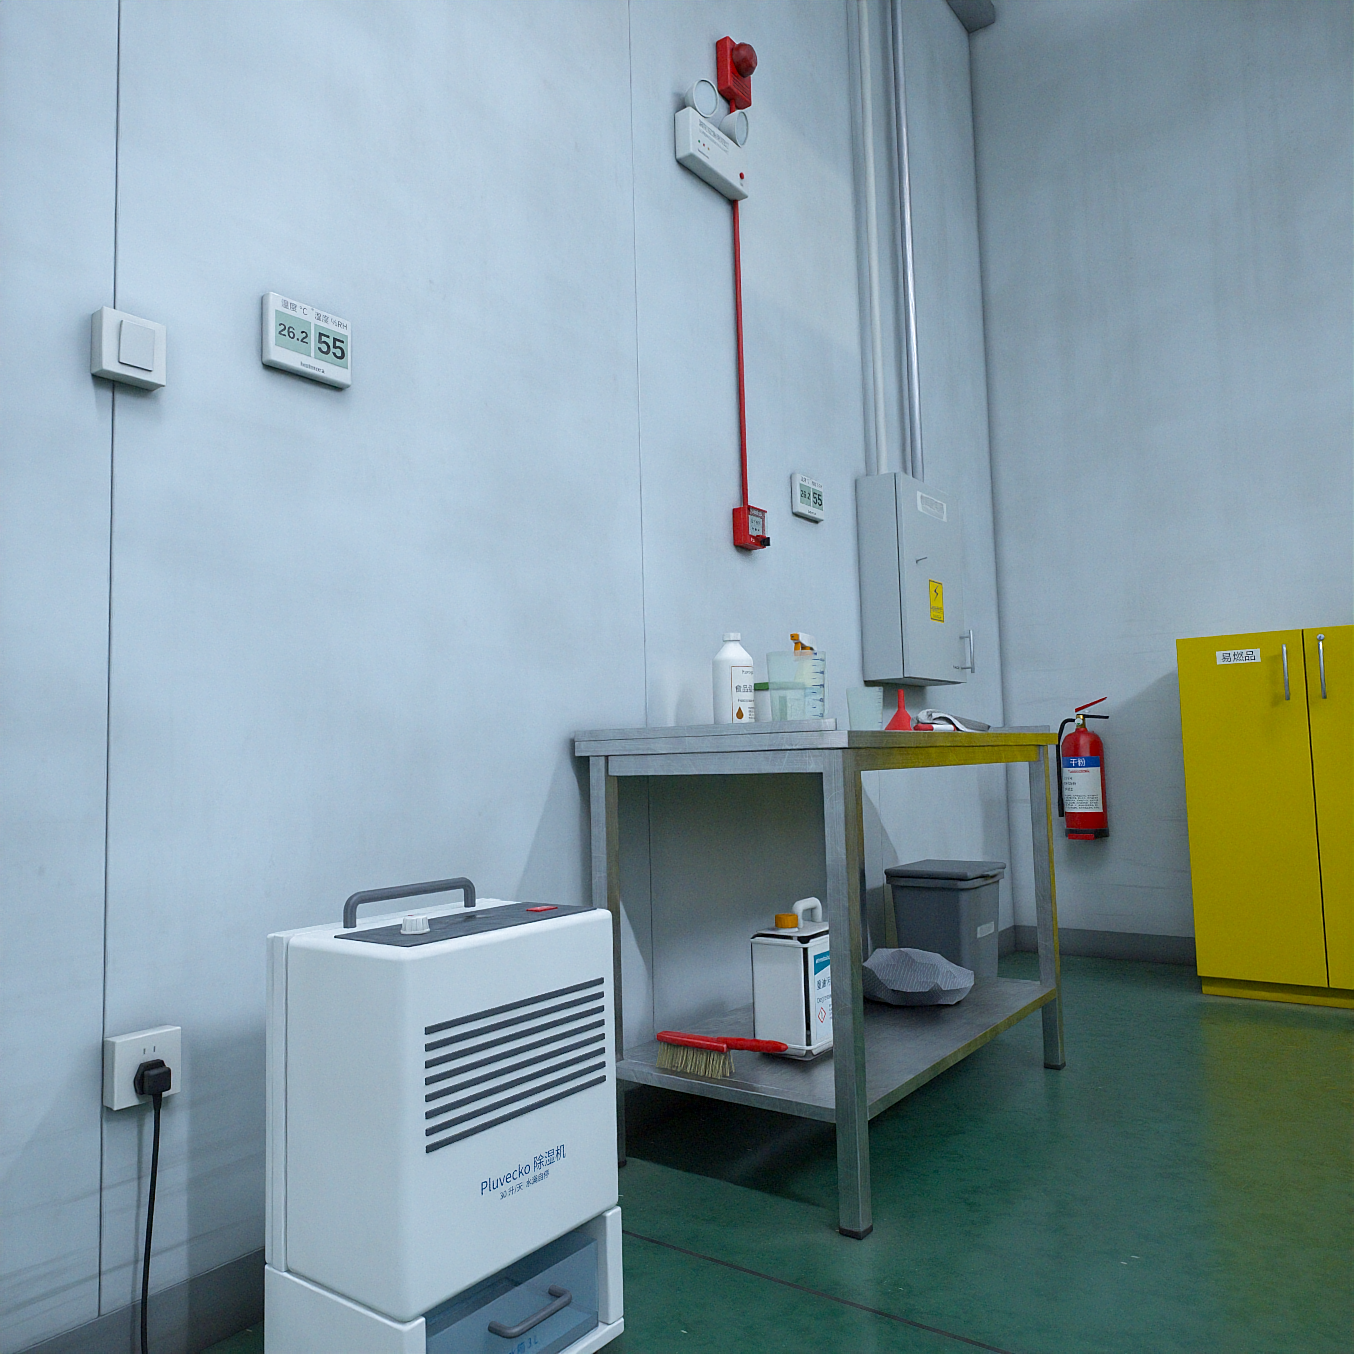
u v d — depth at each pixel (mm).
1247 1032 2832
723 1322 1449
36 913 1290
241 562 1543
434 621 1831
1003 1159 1999
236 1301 1458
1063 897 3975
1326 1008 3064
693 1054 1961
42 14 1368
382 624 1741
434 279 1885
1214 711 3265
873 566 3159
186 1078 1425
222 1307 1441
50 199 1360
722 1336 1414
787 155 3001
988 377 4245
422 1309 1120
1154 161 3903
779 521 2822
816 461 3017
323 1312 1181
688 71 2610
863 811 3106
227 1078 1472
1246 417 3680
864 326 3341
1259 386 3661
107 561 1387
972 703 3878
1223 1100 2297
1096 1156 2002
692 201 2585
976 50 4341
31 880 1288
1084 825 3777
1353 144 3527
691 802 2410
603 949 1393
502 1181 1223
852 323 3272
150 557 1434
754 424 2751
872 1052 2036
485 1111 1206
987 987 2568
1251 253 3695
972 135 4312
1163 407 3844
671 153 2525
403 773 1755
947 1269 1581
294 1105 1231
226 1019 1477
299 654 1611
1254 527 3650
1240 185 3726
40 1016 1285
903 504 3123
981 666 3979
